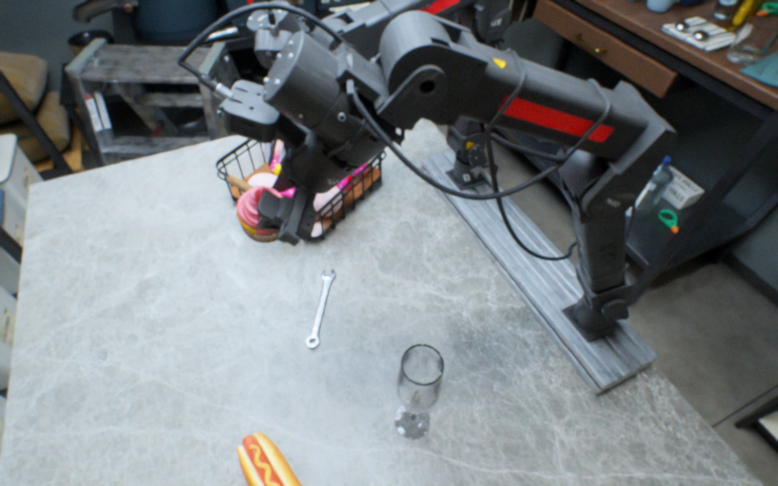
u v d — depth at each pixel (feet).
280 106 1.082
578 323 2.424
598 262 1.842
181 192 3.269
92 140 4.448
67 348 2.417
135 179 3.353
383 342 2.485
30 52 6.855
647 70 4.151
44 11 6.572
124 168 3.436
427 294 2.710
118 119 7.868
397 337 2.508
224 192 3.280
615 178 1.369
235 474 2.021
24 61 6.164
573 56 7.229
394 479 2.022
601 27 4.519
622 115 1.251
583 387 2.336
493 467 2.066
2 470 2.010
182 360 2.386
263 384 2.307
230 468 2.037
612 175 1.362
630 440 2.161
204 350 2.428
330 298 2.674
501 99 1.148
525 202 6.667
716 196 3.957
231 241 2.961
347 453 2.092
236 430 2.150
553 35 7.484
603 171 1.428
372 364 2.396
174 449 2.086
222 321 2.552
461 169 3.079
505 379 2.356
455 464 2.071
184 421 2.173
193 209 3.154
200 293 2.677
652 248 5.069
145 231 3.003
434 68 1.019
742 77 3.436
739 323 5.327
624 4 4.375
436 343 2.489
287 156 1.371
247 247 2.929
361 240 2.993
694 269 5.872
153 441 2.108
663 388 2.343
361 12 2.013
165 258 2.851
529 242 2.841
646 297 5.551
